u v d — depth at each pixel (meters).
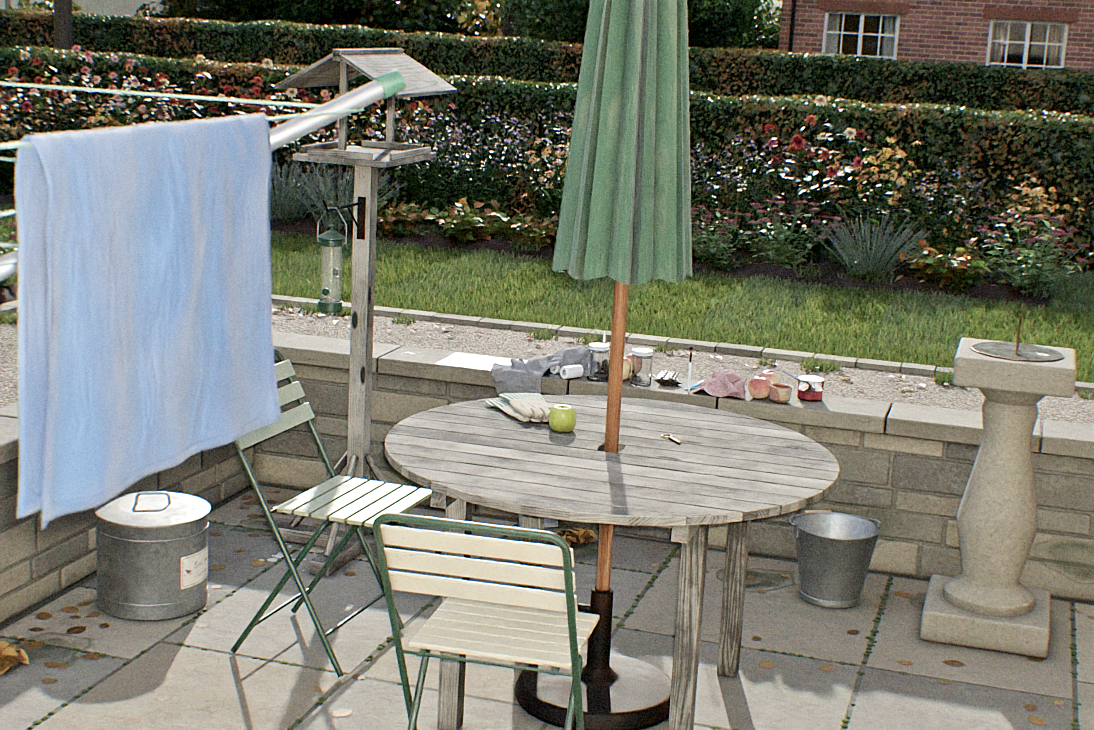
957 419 5.554
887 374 8.447
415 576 3.449
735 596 4.639
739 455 4.328
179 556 4.875
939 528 5.580
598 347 5.801
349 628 4.904
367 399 5.494
